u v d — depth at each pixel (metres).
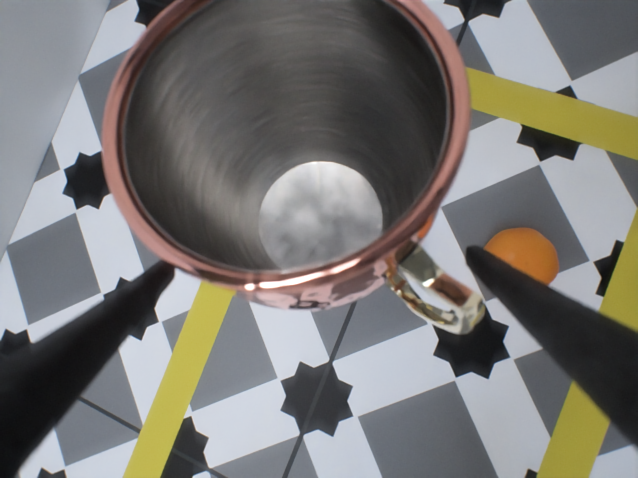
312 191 0.174
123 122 0.086
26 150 0.393
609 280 0.315
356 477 0.334
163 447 0.364
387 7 0.087
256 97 0.140
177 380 0.368
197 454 0.359
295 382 0.350
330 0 0.098
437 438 0.326
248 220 0.169
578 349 0.057
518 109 0.338
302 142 0.170
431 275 0.090
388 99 0.129
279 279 0.069
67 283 0.397
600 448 0.306
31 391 0.051
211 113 0.130
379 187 0.168
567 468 0.308
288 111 0.153
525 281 0.074
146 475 0.365
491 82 0.344
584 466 0.306
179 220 0.117
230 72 0.122
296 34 0.114
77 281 0.395
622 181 0.320
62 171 0.410
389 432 0.333
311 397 0.346
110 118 0.083
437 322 0.120
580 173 0.326
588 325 0.057
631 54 0.328
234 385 0.359
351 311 0.347
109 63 0.412
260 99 0.142
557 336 0.062
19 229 0.412
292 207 0.173
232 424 0.356
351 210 0.170
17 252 0.410
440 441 0.325
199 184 0.138
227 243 0.149
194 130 0.127
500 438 0.318
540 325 0.066
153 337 0.376
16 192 0.399
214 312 0.368
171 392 0.368
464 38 0.352
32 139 0.394
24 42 0.352
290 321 0.355
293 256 0.167
